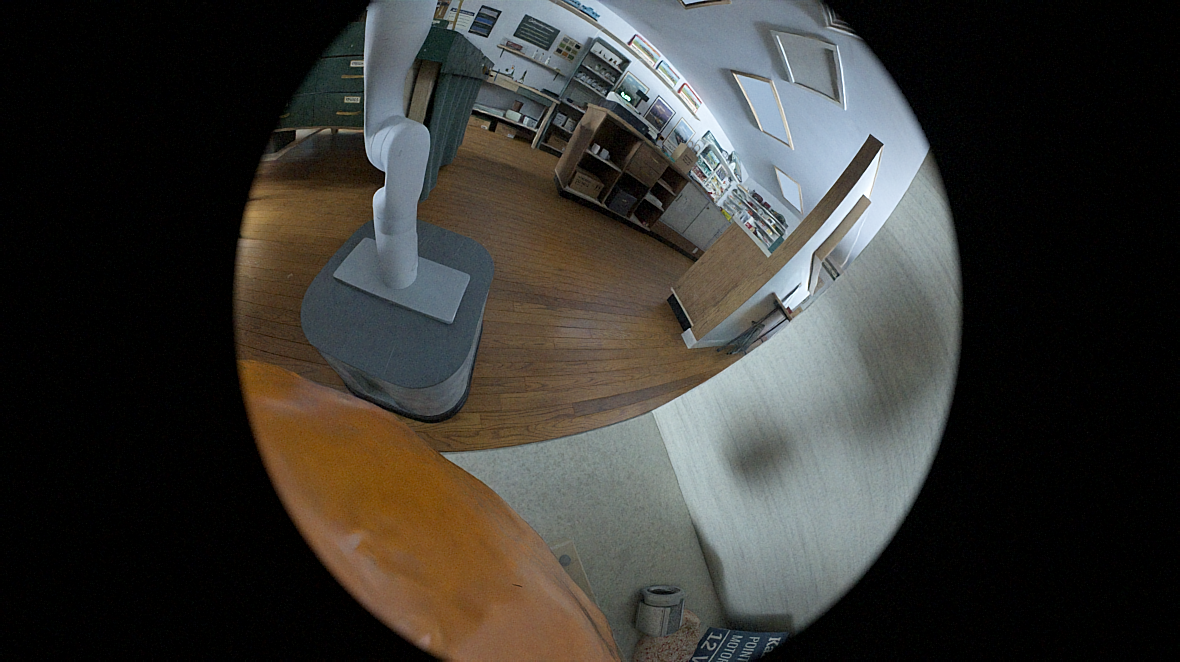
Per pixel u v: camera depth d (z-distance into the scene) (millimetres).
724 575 88
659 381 1137
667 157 1821
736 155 4035
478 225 1062
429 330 360
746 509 103
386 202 210
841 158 1052
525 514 91
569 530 96
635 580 83
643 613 56
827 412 78
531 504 97
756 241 1203
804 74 649
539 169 2177
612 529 108
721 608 67
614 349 1093
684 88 2650
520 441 588
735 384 138
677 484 157
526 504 96
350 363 215
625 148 1860
